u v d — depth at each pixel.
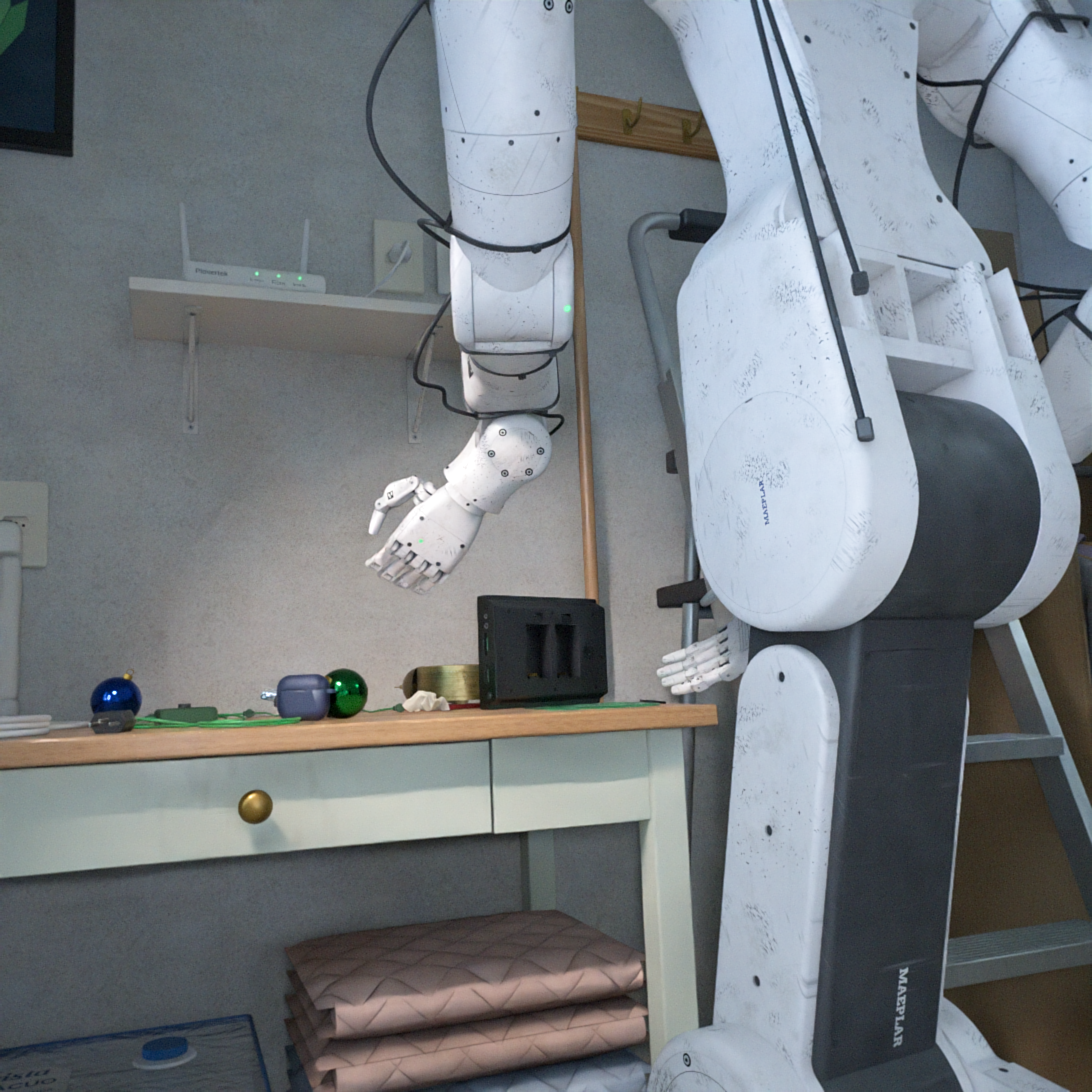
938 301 0.704
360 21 1.721
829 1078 0.639
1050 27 0.820
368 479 1.622
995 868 1.524
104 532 1.480
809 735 0.634
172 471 1.523
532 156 0.696
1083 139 0.797
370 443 1.631
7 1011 1.362
